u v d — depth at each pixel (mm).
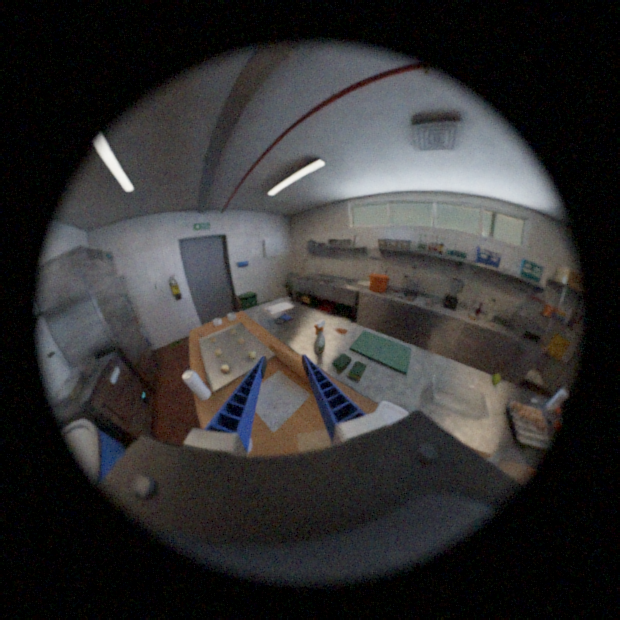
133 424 349
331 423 57
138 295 1281
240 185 1225
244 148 655
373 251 2196
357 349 752
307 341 866
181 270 1837
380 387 511
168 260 1584
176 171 578
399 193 1426
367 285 2433
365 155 805
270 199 2032
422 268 1687
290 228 3435
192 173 732
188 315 2169
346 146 716
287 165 1059
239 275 2841
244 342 845
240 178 1164
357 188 1597
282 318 1154
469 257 1074
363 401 460
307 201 2270
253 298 2914
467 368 469
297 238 3418
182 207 1358
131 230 855
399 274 2010
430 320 1379
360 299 2113
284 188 1658
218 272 2521
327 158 938
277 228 3140
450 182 706
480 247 848
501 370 648
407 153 597
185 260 1898
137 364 779
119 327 630
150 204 819
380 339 827
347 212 2208
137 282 1219
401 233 1717
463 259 1036
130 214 696
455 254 1122
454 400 343
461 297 1336
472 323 946
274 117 371
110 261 515
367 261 2357
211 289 2512
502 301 811
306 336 920
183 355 1684
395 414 310
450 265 1337
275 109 298
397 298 1705
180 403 949
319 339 703
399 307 1687
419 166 710
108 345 460
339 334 933
